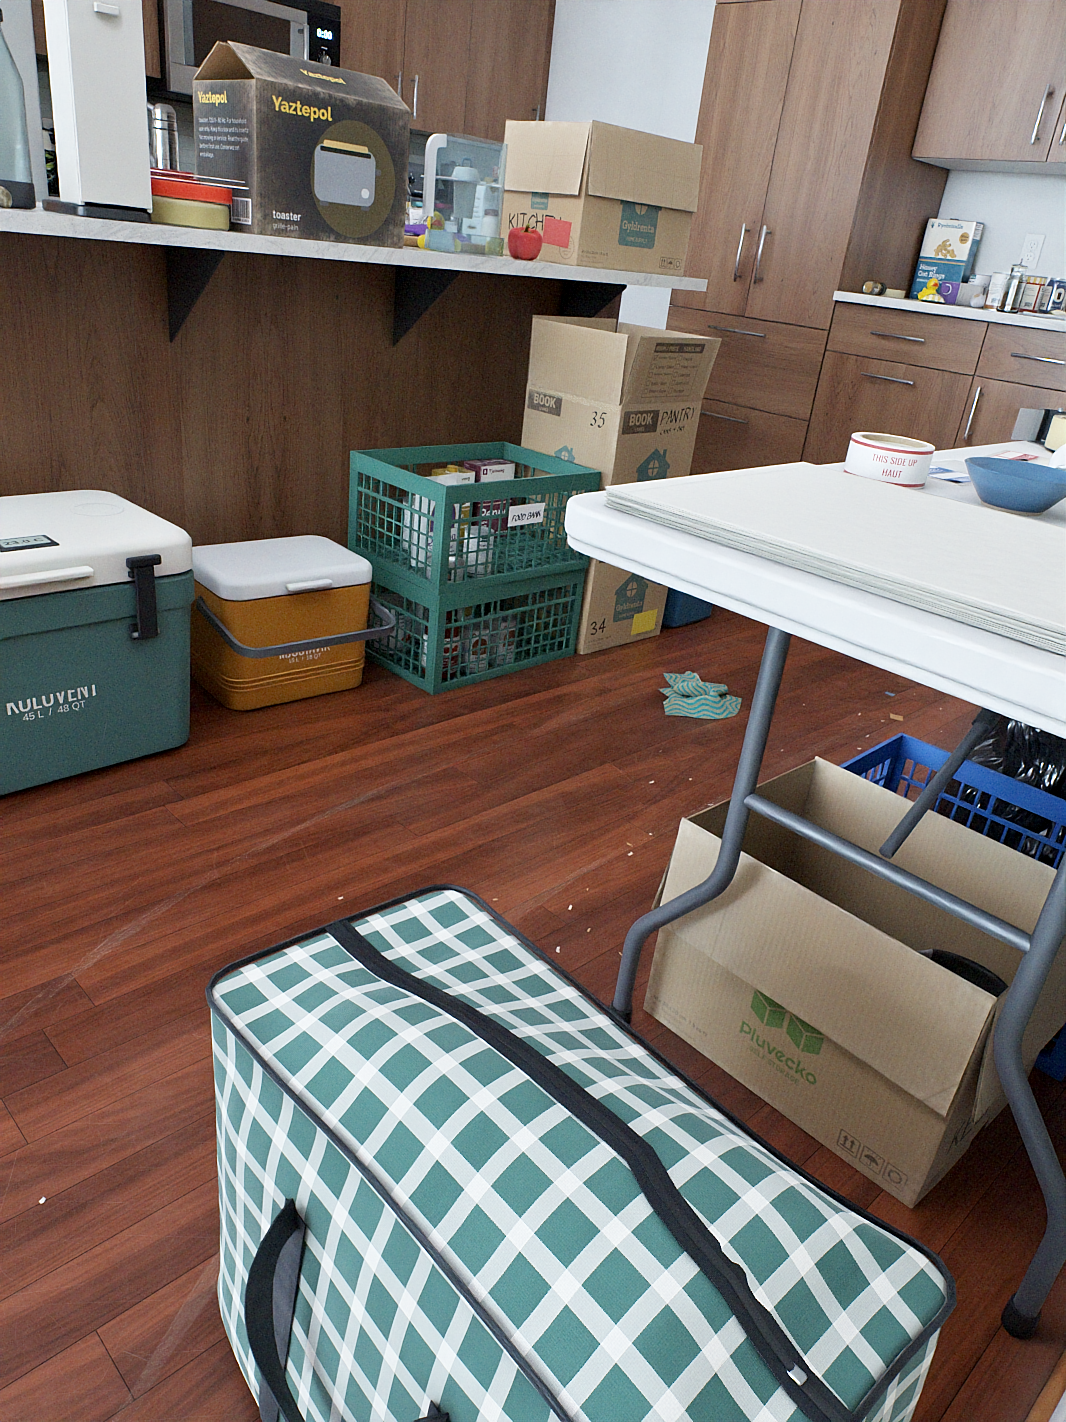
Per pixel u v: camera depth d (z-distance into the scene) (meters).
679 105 4.553
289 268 2.229
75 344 1.981
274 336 2.265
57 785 1.781
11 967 1.359
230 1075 0.801
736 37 3.641
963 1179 1.211
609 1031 0.818
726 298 3.916
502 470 2.537
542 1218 0.617
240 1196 0.804
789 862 1.567
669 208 2.656
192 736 1.996
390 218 2.080
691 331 4.065
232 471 2.319
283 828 1.736
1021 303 3.310
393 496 2.671
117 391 2.072
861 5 3.309
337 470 2.517
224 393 2.234
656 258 2.694
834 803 1.482
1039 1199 1.196
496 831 1.802
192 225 1.821
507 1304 0.594
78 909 1.483
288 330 2.283
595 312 2.741
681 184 2.640
